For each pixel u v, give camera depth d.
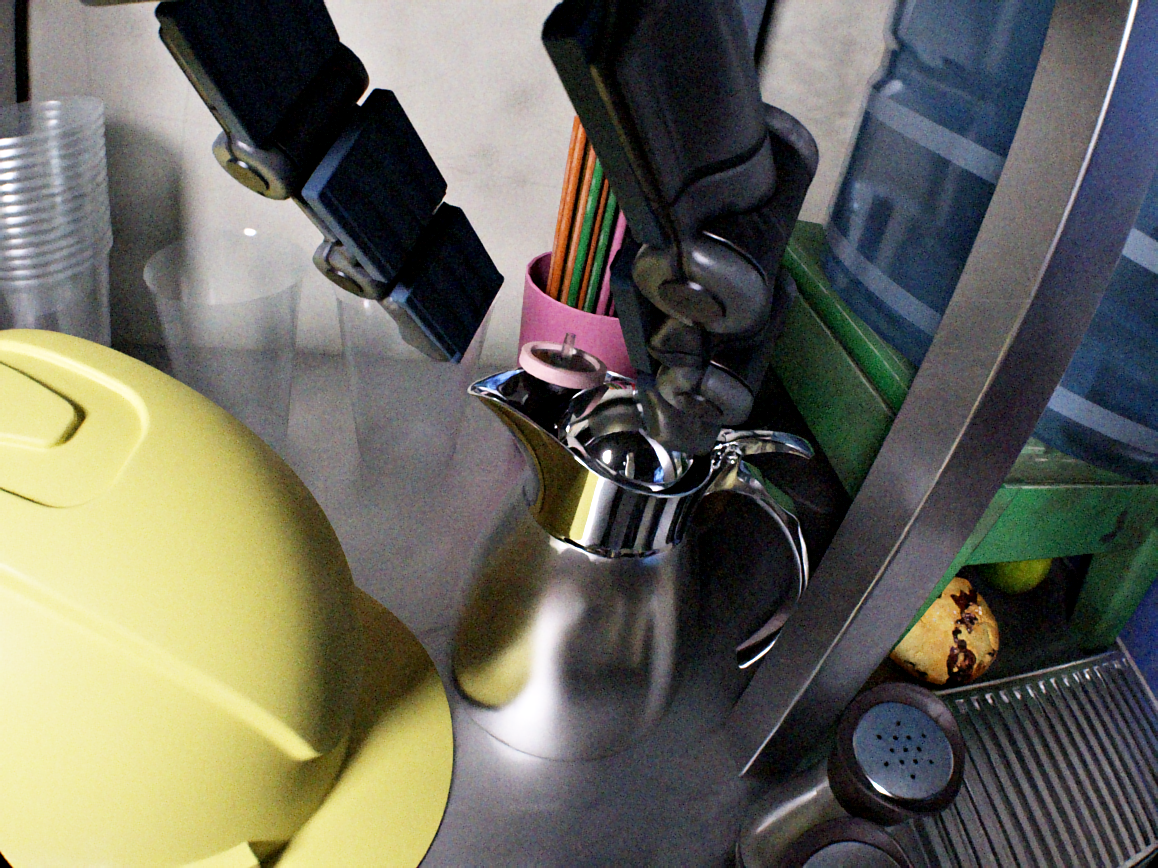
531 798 0.280
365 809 0.247
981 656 0.358
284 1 0.083
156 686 0.162
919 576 0.226
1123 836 0.252
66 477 0.163
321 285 0.489
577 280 0.397
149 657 0.160
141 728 0.158
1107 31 0.128
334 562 0.228
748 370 0.103
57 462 0.164
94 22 0.349
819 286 0.376
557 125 0.449
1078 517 0.307
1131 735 0.330
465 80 0.423
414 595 0.358
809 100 0.458
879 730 0.213
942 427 0.198
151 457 0.180
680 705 0.332
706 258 0.072
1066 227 0.153
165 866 0.175
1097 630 0.380
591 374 0.257
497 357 0.546
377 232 0.115
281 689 0.187
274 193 0.103
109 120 0.390
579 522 0.249
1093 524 0.314
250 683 0.177
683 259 0.072
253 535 0.193
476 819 0.268
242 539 0.188
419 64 0.412
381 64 0.408
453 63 0.415
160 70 0.380
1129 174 0.145
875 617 0.237
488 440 0.469
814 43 0.434
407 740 0.279
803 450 0.262
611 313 0.419
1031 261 0.163
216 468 0.195
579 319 0.387
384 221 0.117
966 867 0.245
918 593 0.233
